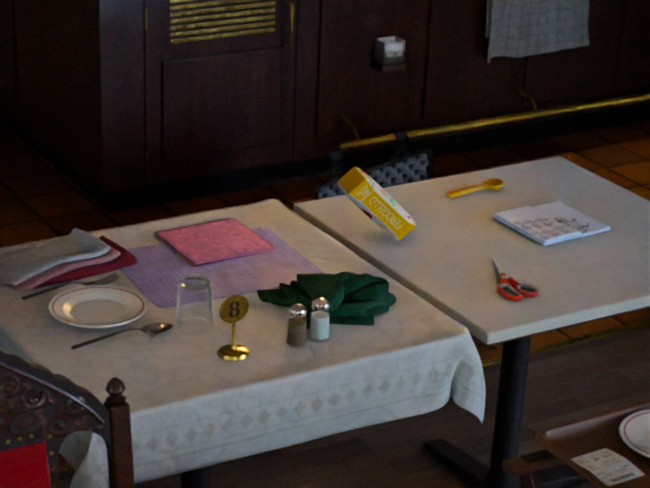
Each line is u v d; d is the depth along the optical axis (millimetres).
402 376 3093
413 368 3098
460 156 6139
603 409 4367
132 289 3278
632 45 6318
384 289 3207
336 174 4692
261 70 5515
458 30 5864
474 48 5935
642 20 6290
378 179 4843
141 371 2958
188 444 2899
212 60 5403
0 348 3151
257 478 3986
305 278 3329
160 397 2868
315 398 3004
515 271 3427
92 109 5351
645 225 3686
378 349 3064
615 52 6303
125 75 5276
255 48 5481
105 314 3157
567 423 2828
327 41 5601
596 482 2652
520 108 6177
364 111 5802
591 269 3450
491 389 4449
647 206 3794
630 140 6380
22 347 3012
